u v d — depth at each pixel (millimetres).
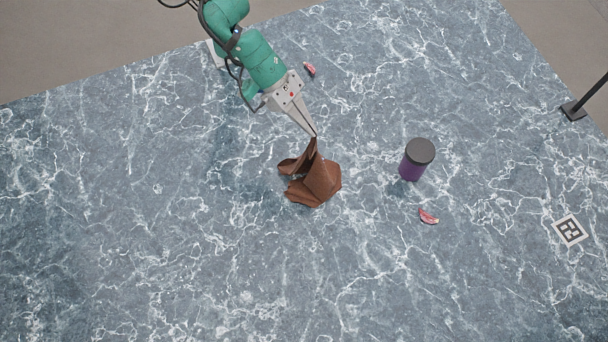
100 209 1293
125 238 1259
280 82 984
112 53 2557
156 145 1376
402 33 1556
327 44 1534
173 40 2596
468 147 1380
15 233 1263
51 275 1217
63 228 1269
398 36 1550
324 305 1190
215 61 1490
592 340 1159
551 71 1496
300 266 1231
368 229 1274
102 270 1223
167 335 1157
